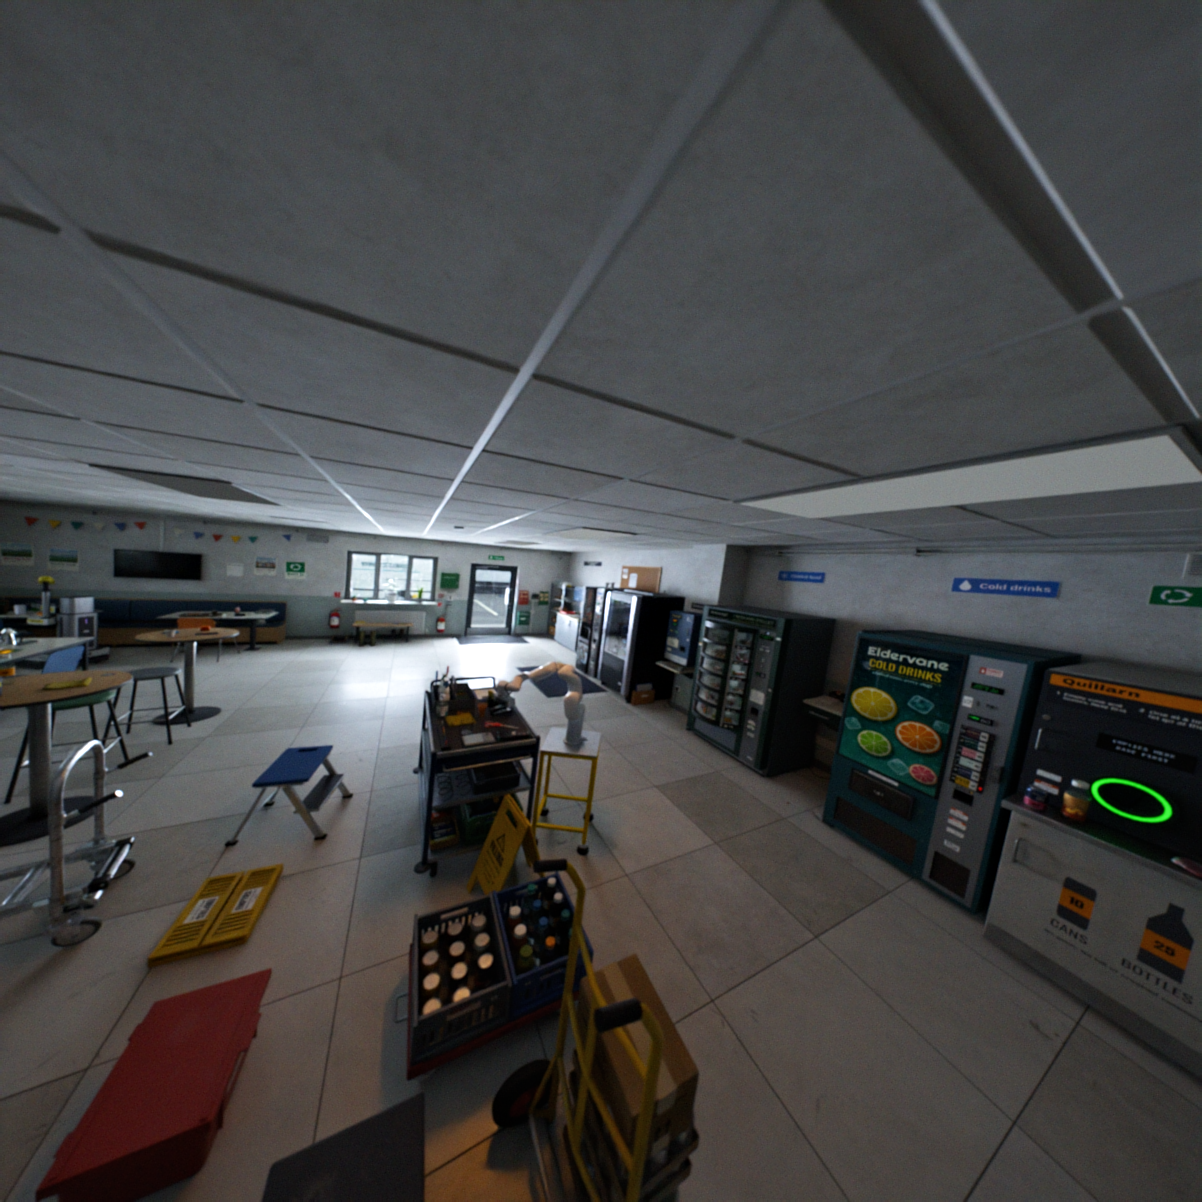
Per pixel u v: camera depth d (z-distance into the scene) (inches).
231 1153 40.57
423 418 40.69
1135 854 53.67
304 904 69.58
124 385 37.57
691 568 181.95
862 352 23.92
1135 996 56.54
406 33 10.83
